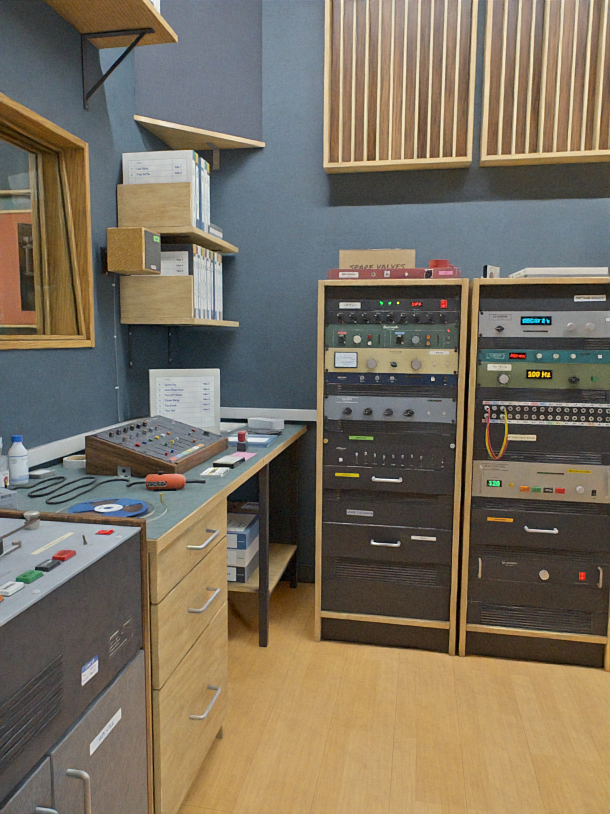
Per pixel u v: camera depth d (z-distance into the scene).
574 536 2.195
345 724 1.909
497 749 1.800
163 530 1.312
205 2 2.592
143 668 1.231
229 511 2.735
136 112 2.476
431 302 2.199
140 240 2.159
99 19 1.981
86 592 1.015
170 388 2.426
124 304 2.384
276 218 2.835
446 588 2.304
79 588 0.994
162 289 2.348
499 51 2.541
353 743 1.820
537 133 2.549
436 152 2.606
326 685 2.121
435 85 2.577
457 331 2.194
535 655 2.290
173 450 1.875
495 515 2.238
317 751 1.784
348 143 2.669
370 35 2.628
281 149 2.795
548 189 2.606
